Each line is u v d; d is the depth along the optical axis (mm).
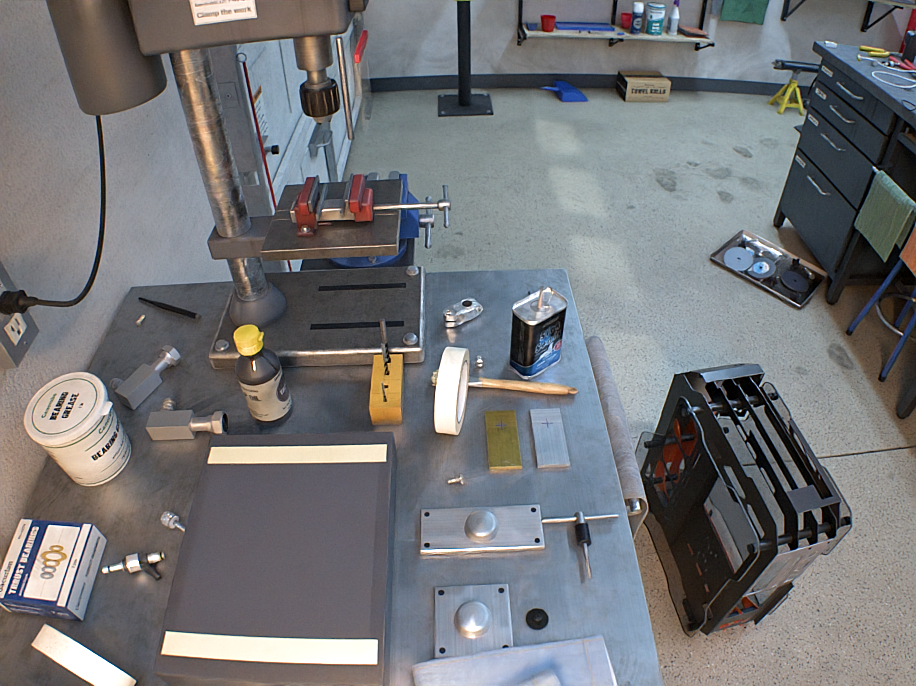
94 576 637
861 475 1731
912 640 1329
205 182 755
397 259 1218
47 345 796
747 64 3845
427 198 1270
